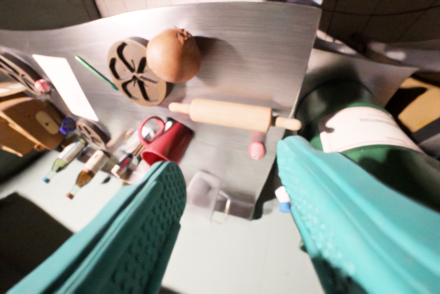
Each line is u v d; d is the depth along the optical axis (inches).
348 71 14.90
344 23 25.74
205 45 8.24
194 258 18.51
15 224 20.50
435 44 19.11
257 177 16.41
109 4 35.61
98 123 18.47
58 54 11.48
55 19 29.49
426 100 19.29
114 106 14.78
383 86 14.28
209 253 18.94
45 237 19.12
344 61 14.35
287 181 2.62
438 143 11.33
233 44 7.79
